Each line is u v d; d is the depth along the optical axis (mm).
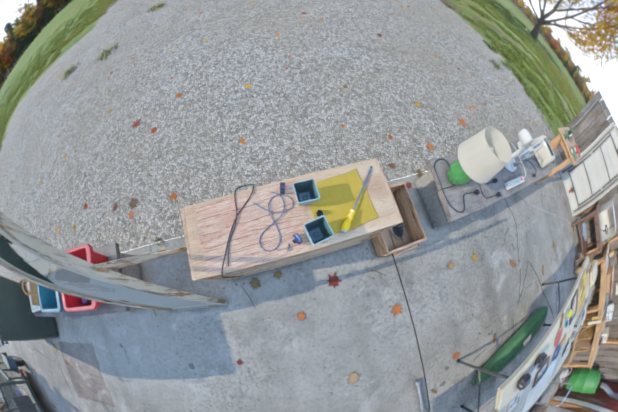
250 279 1445
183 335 1320
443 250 1503
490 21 3254
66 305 770
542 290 1352
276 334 1343
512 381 556
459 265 1467
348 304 1402
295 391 1225
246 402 1191
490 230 1547
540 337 1183
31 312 895
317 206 942
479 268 1456
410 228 1488
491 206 1611
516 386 534
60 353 1124
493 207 1608
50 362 1040
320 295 1420
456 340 1297
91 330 1264
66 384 997
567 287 1305
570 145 1046
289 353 1306
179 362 1258
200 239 896
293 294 1421
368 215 933
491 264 1462
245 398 1200
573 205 1554
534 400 410
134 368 1210
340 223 922
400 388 1211
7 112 2595
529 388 491
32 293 709
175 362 1256
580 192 1360
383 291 1425
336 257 1492
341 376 1256
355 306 1398
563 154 1751
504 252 1488
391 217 932
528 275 1413
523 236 1527
